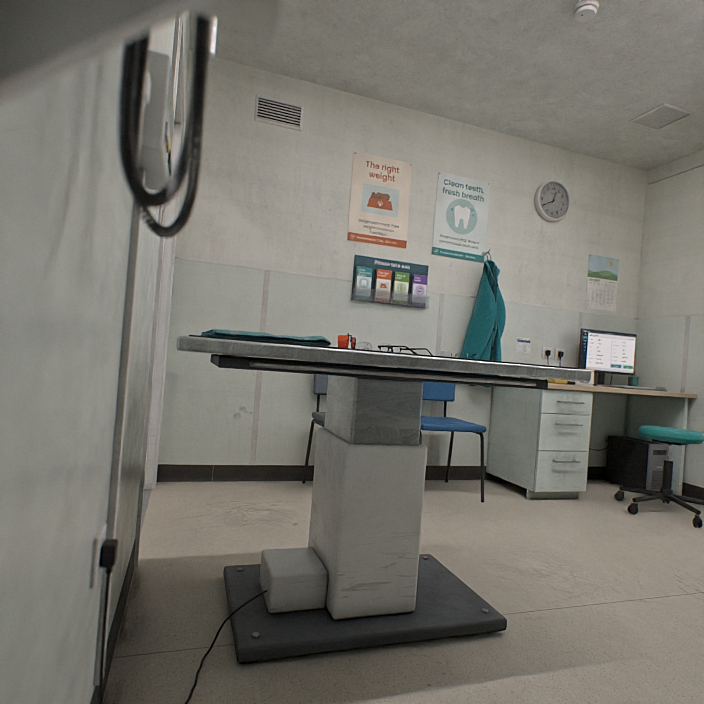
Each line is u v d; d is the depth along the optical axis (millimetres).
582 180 3793
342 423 1499
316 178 3115
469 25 2469
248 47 2787
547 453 3063
